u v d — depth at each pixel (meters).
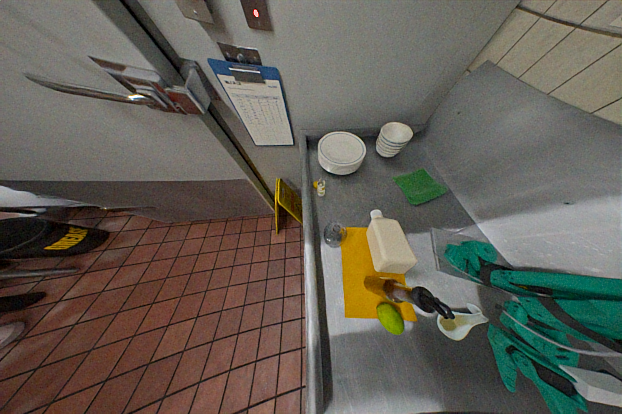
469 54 0.610
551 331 0.333
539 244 0.460
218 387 0.945
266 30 0.470
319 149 0.608
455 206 0.590
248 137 0.762
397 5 0.479
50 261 1.244
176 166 0.781
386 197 0.598
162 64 0.495
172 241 1.306
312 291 0.374
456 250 0.480
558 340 0.326
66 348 1.044
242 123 0.697
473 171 0.571
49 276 1.203
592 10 0.449
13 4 0.421
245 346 1.009
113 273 1.201
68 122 0.605
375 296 0.425
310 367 0.316
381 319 0.369
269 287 1.157
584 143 0.418
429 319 0.412
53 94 0.540
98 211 1.416
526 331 0.330
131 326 1.068
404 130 0.650
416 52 0.565
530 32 0.518
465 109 0.595
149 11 0.464
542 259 0.461
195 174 0.841
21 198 1.302
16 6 0.422
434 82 0.658
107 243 1.296
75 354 1.031
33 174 0.805
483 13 0.538
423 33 0.533
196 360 0.990
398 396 0.352
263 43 0.496
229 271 1.203
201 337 1.031
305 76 0.567
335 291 0.427
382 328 0.396
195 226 1.372
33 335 1.077
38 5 0.416
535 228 0.461
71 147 0.686
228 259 1.245
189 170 0.811
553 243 0.442
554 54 0.478
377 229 0.418
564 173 0.420
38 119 0.602
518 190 0.478
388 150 0.638
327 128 0.762
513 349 0.338
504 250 0.508
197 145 0.678
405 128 0.644
